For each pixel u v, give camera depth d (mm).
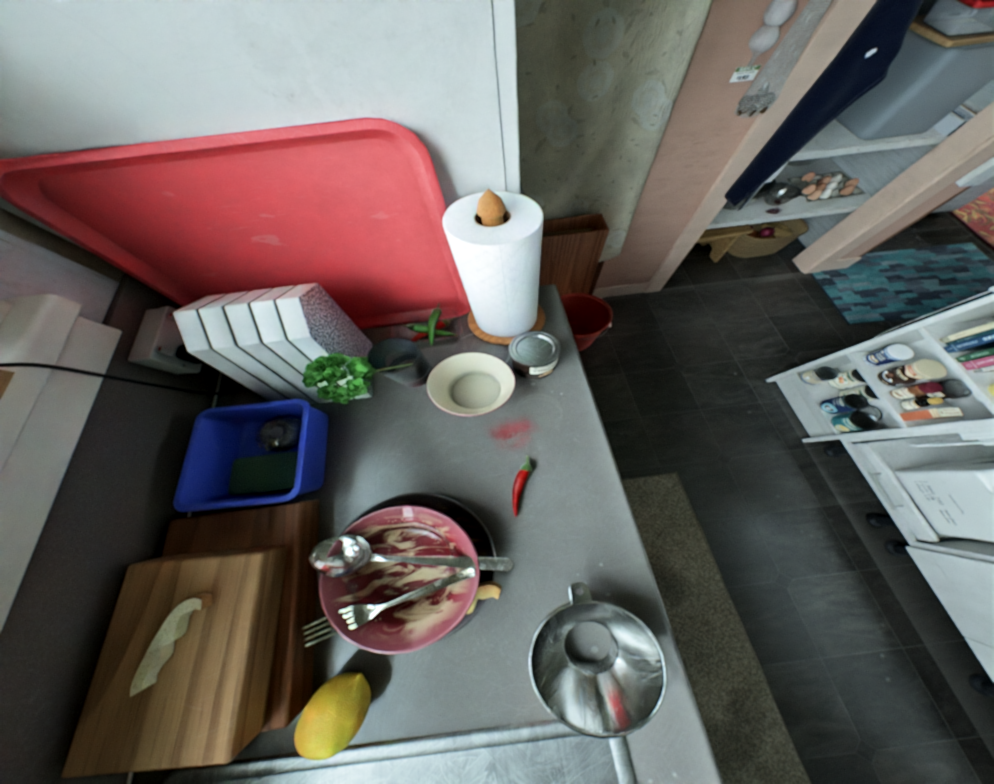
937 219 1858
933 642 1057
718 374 1503
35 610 319
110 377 376
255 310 396
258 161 339
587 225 1147
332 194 380
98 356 389
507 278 397
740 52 725
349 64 274
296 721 373
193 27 242
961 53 890
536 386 543
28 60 249
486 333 579
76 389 363
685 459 1345
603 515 452
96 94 274
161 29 241
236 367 439
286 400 473
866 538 1192
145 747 306
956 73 943
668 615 1116
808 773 944
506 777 344
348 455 507
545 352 485
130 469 420
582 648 390
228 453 495
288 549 413
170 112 292
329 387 385
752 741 973
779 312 1635
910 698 1002
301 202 385
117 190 349
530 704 370
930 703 995
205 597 350
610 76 729
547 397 533
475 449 501
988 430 889
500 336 571
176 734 309
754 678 1035
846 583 1136
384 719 371
